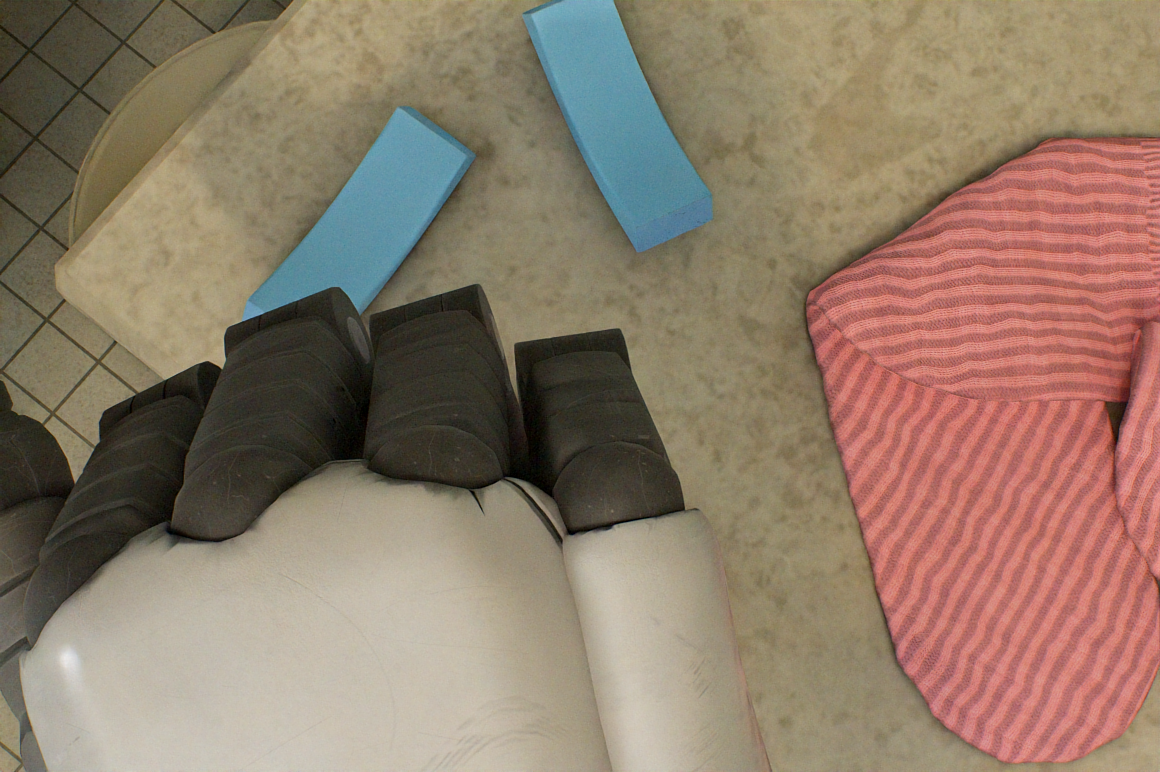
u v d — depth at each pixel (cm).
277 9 142.1
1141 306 53.1
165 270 51.7
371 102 53.2
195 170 52.3
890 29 54.9
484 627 25.6
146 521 28.8
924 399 52.1
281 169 52.5
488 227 52.7
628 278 52.7
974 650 50.7
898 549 51.1
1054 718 50.4
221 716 26.0
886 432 51.8
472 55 53.7
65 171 138.2
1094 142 53.7
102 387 135.1
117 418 33.6
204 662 26.1
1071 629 51.0
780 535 51.5
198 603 26.2
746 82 54.2
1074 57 55.1
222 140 52.6
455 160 50.5
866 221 53.6
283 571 26.0
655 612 26.2
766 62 54.4
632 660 26.2
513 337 52.1
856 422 51.8
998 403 52.2
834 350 52.2
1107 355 52.4
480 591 25.7
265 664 25.9
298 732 25.8
